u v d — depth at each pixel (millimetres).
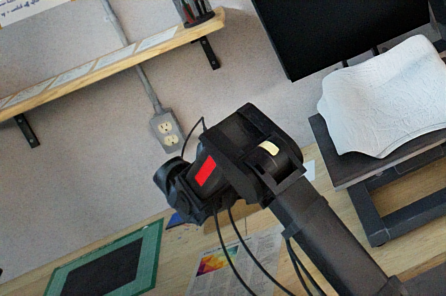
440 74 1305
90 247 1679
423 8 1527
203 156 902
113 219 1708
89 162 1665
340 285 789
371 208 1265
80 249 1691
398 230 1184
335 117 1318
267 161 812
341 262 785
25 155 1628
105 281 1473
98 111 1643
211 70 1682
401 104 1352
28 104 1409
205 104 1697
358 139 1242
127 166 1687
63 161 1651
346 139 1247
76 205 1680
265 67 1710
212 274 1332
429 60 1366
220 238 983
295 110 1751
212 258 1392
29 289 1584
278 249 1326
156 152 1695
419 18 1551
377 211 1251
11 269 1679
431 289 991
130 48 1549
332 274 790
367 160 1213
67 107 1626
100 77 1429
